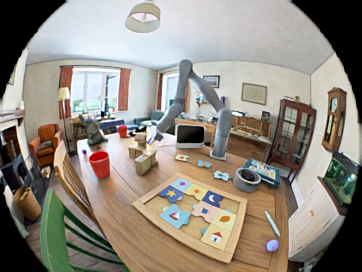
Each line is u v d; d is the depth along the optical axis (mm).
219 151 698
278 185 381
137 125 3125
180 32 1156
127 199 330
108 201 298
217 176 507
